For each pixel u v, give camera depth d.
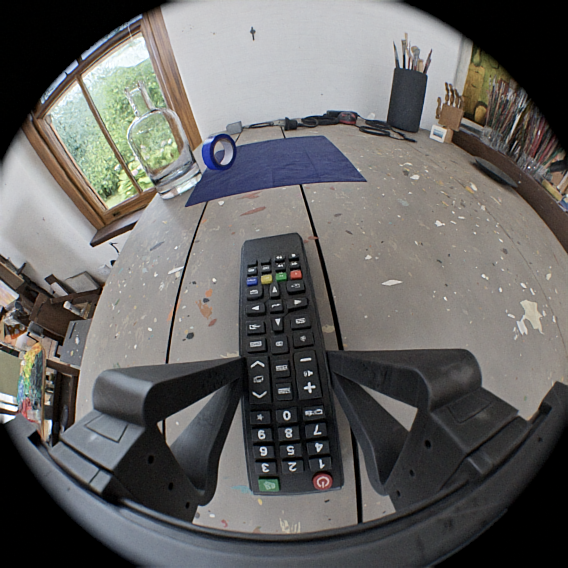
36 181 0.333
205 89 0.377
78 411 0.088
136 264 0.173
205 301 0.136
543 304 0.087
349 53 0.282
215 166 0.237
